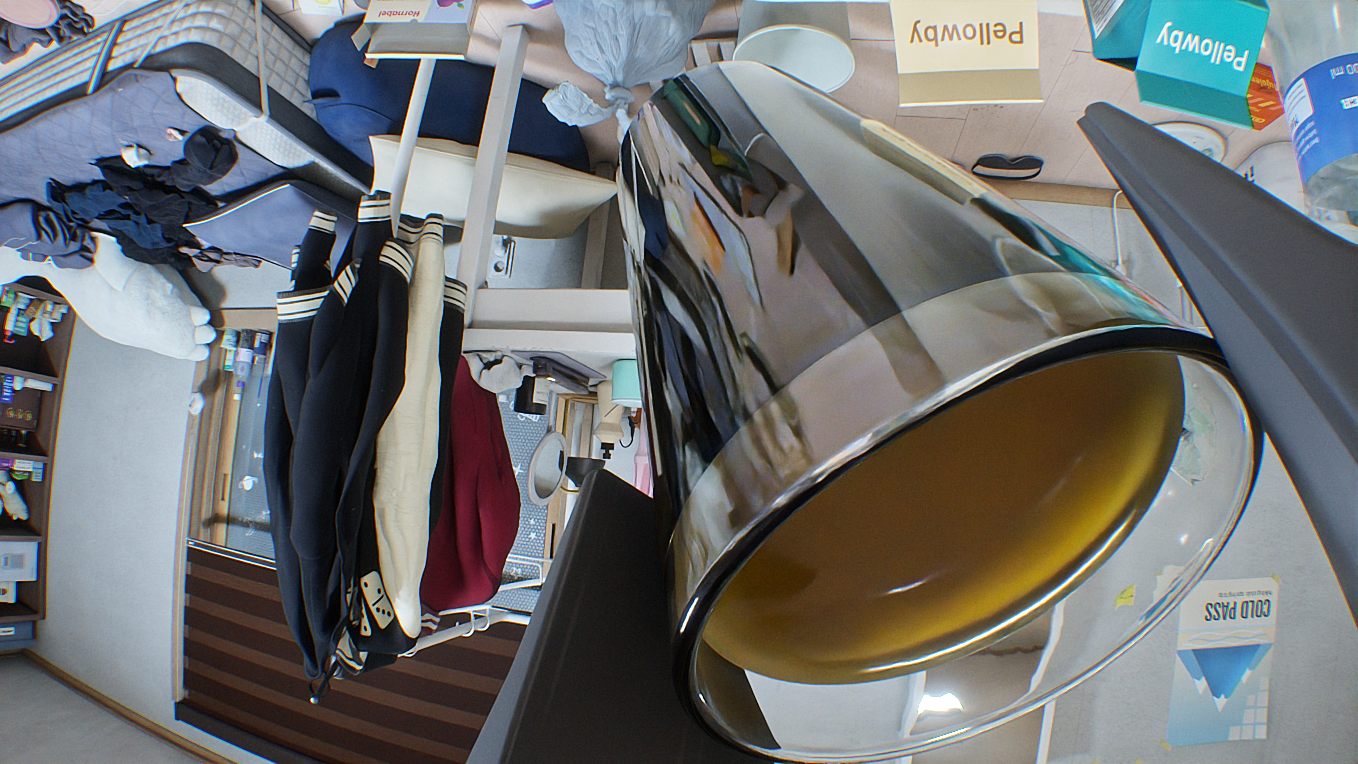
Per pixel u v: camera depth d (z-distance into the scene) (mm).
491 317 1273
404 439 1061
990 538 79
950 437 67
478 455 1377
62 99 1211
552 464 1620
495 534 1353
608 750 69
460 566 1391
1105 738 1569
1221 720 1493
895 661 92
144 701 2215
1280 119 1240
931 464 69
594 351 1195
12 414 2373
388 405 979
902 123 1656
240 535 2473
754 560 74
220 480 2421
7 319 2338
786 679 88
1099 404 68
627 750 71
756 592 77
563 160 1665
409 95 1409
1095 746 1571
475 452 1378
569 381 1357
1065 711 1610
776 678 87
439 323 1112
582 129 1853
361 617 1101
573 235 2120
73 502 2463
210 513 2366
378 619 1099
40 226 1716
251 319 2333
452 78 1478
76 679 2320
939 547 78
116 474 2412
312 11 1288
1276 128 1280
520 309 1264
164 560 2282
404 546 1066
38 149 1326
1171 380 66
